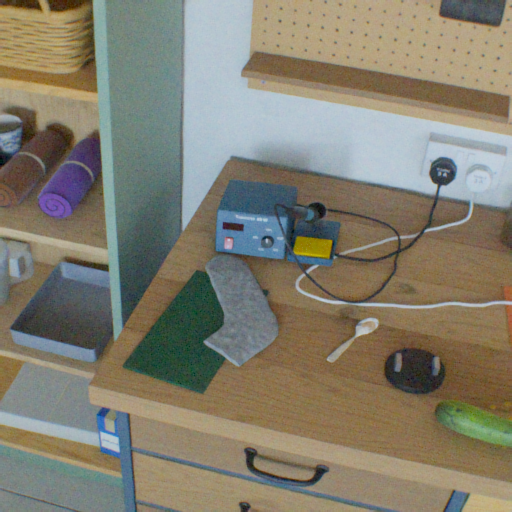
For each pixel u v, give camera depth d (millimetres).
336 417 1167
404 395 1206
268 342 1271
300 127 1624
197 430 1257
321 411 1174
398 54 1442
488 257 1480
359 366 1249
